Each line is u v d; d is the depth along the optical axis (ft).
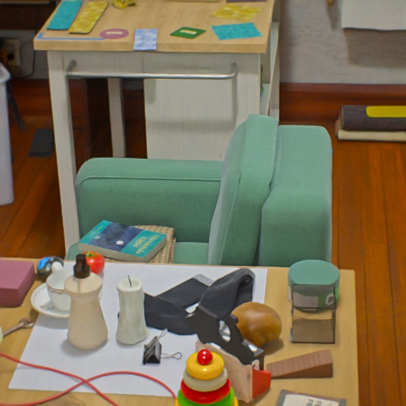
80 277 6.193
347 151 14.303
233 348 5.825
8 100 14.589
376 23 13.634
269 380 5.979
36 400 5.970
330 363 6.045
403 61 14.684
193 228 9.587
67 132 10.565
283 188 7.982
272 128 8.641
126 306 6.297
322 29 14.602
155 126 10.431
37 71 15.349
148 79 10.213
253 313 6.244
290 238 7.936
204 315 5.894
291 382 6.051
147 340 6.435
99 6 10.770
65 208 10.964
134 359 6.272
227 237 8.095
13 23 14.896
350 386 6.006
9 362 6.286
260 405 5.881
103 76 9.902
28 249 12.263
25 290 6.866
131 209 9.569
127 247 8.954
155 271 7.120
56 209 13.090
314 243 7.935
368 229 12.459
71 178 10.797
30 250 12.242
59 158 10.707
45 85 15.381
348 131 14.501
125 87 15.257
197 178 9.432
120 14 10.620
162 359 6.265
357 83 14.903
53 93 10.389
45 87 15.386
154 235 9.118
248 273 6.774
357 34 14.580
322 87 14.942
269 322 6.226
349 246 12.133
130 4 10.849
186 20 10.406
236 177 7.990
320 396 5.893
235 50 9.845
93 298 6.245
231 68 9.922
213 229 8.809
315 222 7.855
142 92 15.249
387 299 11.167
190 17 10.482
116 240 9.061
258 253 8.214
